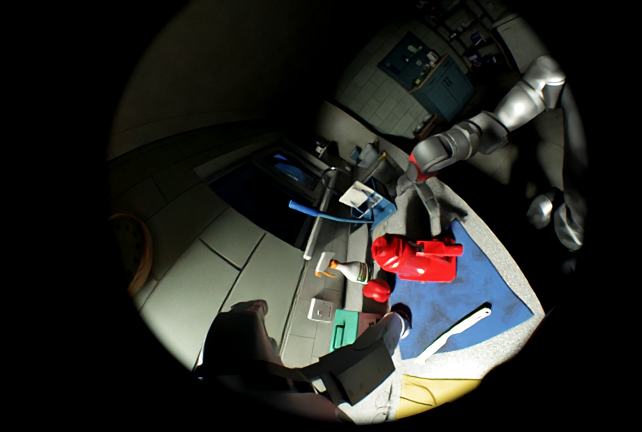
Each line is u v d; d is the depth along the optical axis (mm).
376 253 230
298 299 313
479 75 993
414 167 208
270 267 355
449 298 138
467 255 169
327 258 354
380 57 1364
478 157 868
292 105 1640
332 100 1838
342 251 621
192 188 300
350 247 642
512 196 424
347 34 1083
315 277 425
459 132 136
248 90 723
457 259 185
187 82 207
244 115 893
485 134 114
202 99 379
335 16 626
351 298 369
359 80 1624
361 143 1702
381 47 1256
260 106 1027
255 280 282
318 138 1716
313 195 982
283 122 1531
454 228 239
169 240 129
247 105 842
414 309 180
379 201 569
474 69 1017
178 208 211
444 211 298
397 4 651
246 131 849
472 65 987
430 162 154
